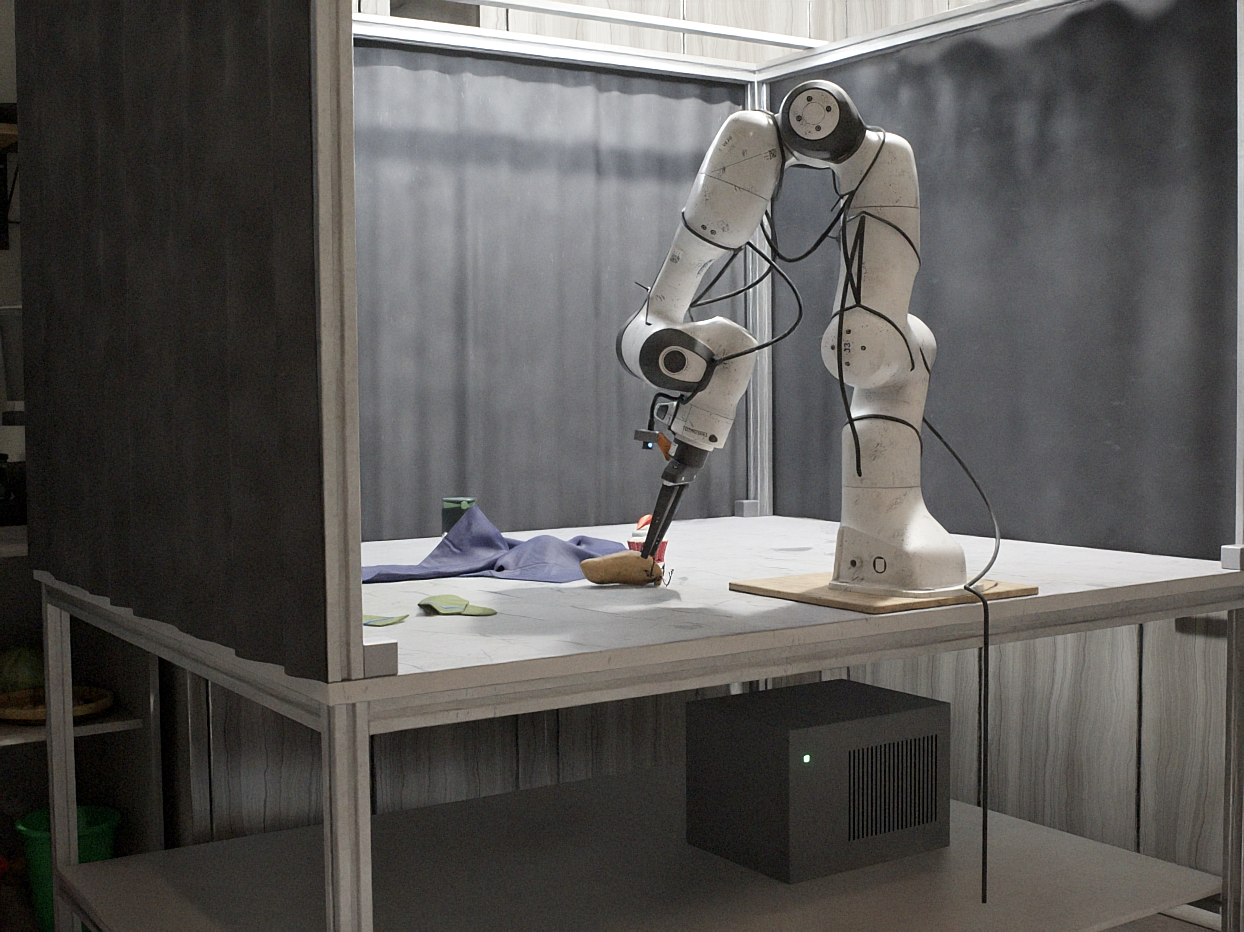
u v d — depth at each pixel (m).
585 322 3.278
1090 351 2.757
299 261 1.582
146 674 2.962
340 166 1.575
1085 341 2.764
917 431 2.180
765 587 2.201
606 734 3.519
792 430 3.475
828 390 3.358
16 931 3.004
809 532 3.117
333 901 1.634
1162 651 3.104
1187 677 3.058
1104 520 2.753
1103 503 2.753
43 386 2.544
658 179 3.370
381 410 3.032
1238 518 2.463
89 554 2.282
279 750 3.056
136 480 2.045
